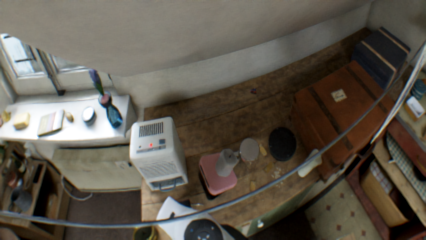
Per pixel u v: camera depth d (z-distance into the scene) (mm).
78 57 378
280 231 886
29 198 502
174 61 726
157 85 870
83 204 875
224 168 582
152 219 469
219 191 532
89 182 836
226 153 620
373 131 559
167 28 375
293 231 869
